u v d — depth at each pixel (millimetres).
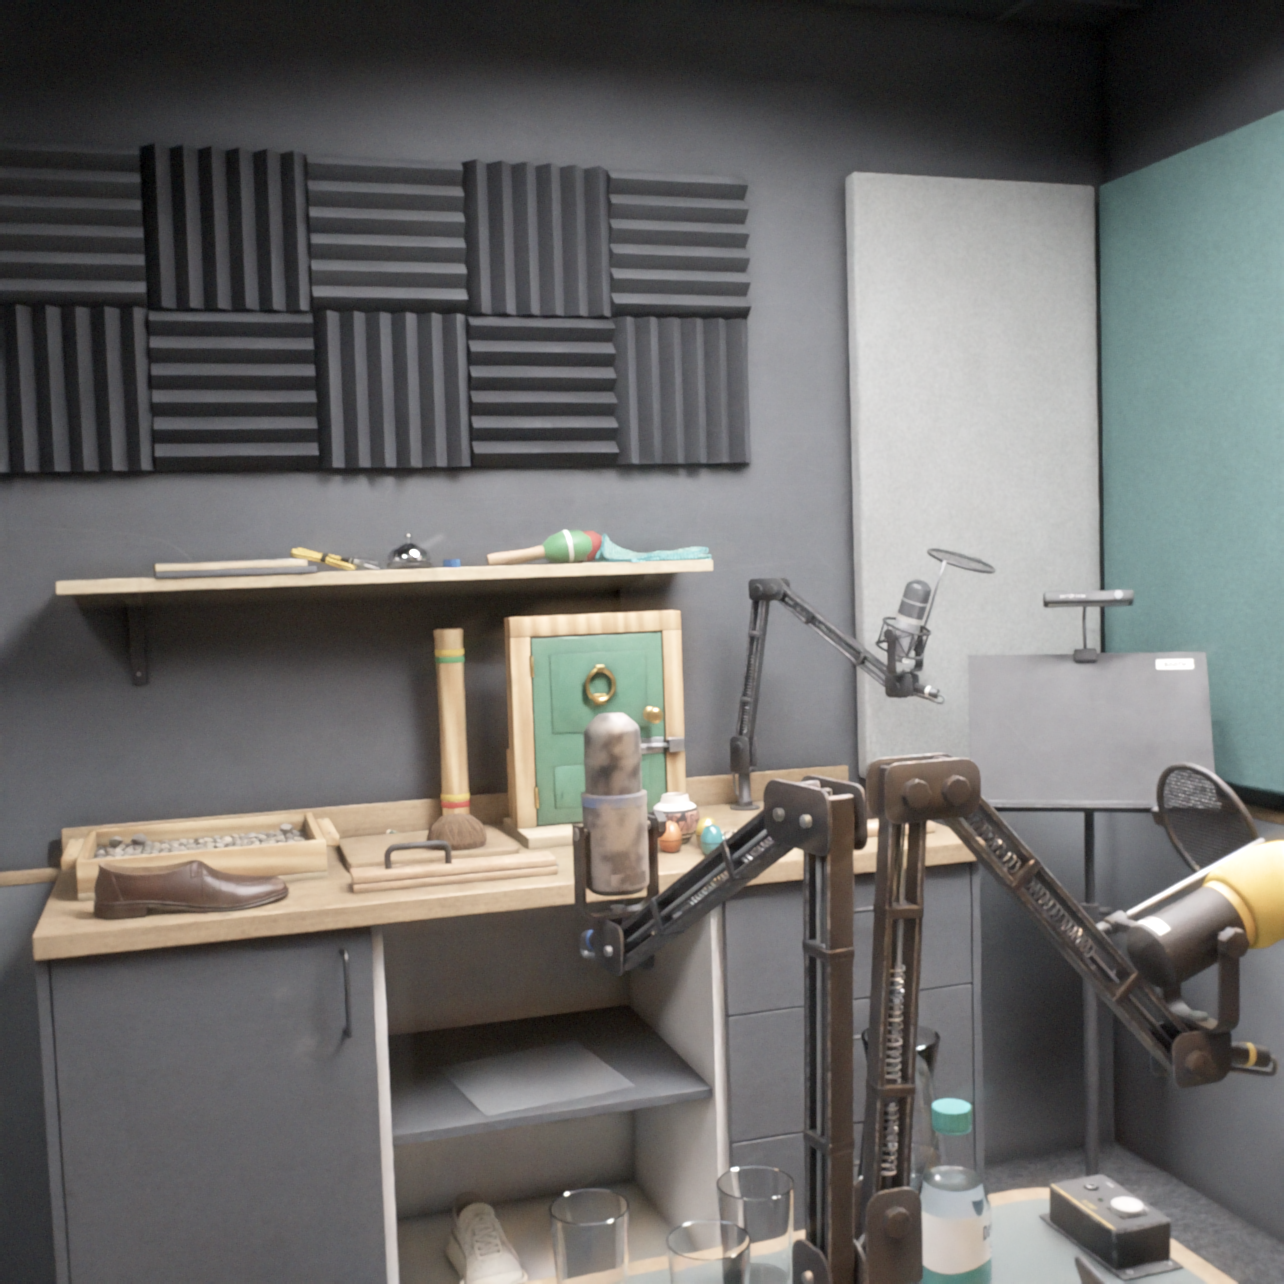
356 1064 2298
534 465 2912
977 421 3161
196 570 2523
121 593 2698
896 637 2729
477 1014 2911
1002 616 3205
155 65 2667
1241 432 2828
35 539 2647
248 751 2784
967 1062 2641
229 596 2758
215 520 2743
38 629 2657
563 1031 2849
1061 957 3357
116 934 2157
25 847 2669
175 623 2730
